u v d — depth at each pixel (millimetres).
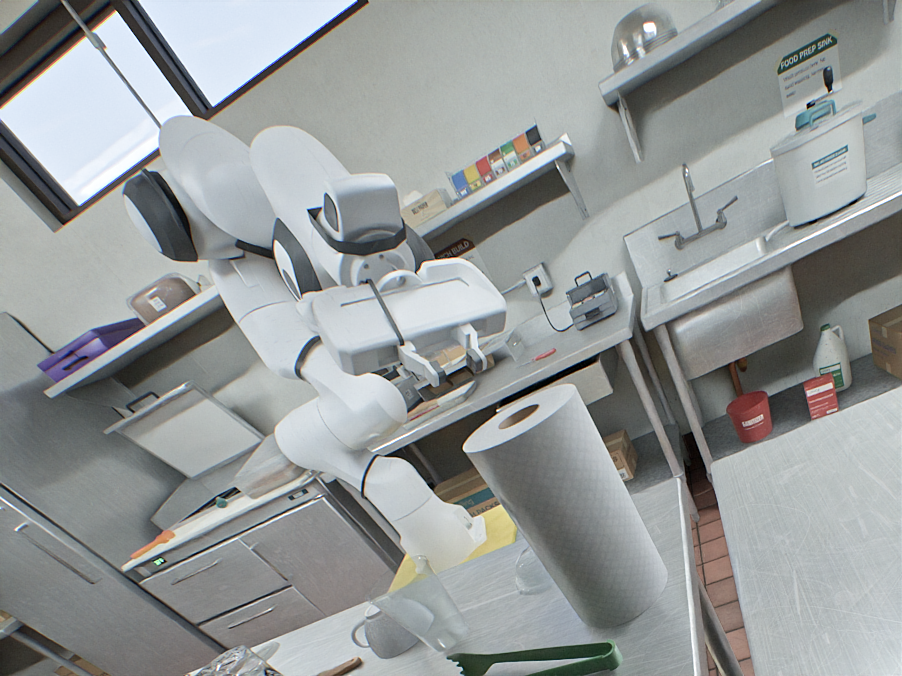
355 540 2418
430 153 2133
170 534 2488
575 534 501
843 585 483
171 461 2805
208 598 2606
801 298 2520
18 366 2404
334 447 957
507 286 2445
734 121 2102
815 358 2371
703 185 2230
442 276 568
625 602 561
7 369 2363
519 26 1915
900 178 1896
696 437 2227
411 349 532
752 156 2174
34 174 2216
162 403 2549
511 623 674
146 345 2386
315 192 522
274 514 2374
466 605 764
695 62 1991
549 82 2012
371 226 519
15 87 2058
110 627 2696
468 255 2358
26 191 2207
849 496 581
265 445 2684
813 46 1971
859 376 2458
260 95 2007
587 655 551
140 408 2720
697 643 510
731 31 1917
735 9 1708
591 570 529
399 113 2053
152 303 2247
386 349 532
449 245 2335
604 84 1810
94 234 2265
